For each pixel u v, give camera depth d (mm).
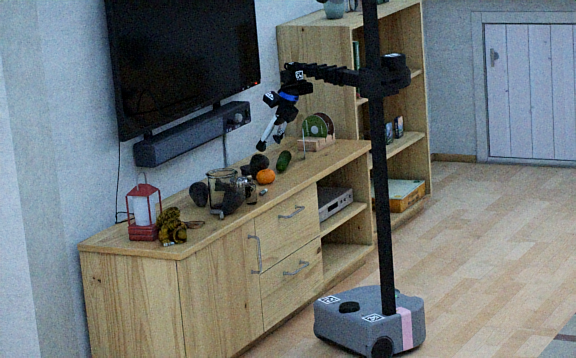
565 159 7239
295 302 5360
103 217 5004
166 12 5145
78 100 4842
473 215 6583
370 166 6123
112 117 5019
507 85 7279
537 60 7171
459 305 5479
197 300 4749
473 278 5760
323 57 5939
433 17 7371
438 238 6294
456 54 7365
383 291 4966
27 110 4608
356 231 5998
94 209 4955
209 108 5582
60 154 4772
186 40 5271
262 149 5285
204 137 5377
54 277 4779
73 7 4790
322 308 5135
